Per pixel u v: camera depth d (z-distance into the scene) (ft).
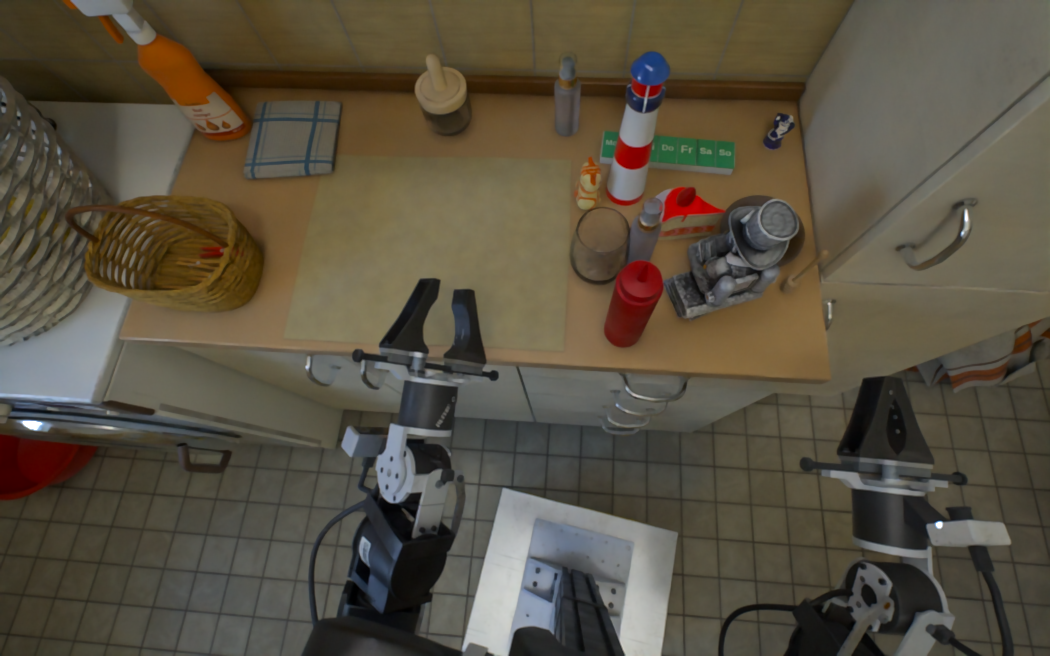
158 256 2.577
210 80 2.521
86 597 4.651
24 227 2.116
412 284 2.458
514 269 2.461
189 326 2.438
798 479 4.732
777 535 4.580
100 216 2.537
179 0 2.463
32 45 2.800
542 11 2.380
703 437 4.897
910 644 1.322
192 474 4.985
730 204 2.537
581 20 2.410
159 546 4.773
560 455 4.897
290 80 2.848
